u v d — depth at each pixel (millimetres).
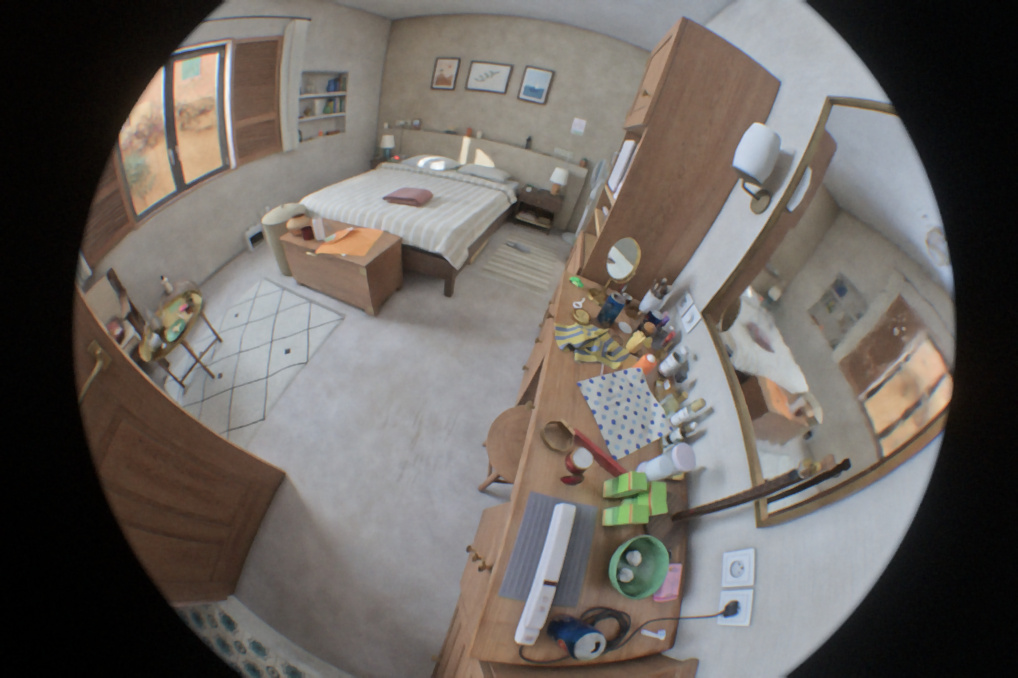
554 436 551
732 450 421
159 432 188
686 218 768
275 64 766
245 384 961
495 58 1939
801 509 170
